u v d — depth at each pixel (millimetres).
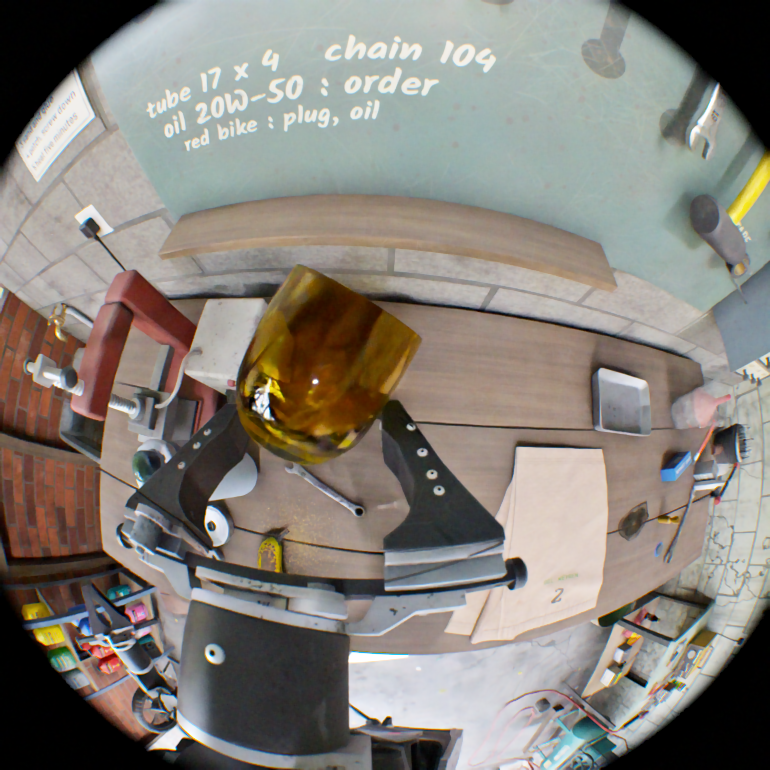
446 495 96
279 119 169
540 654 866
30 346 439
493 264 389
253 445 403
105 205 211
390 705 769
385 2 54
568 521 368
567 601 321
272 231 250
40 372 111
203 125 152
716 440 502
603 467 398
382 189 262
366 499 386
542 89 114
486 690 794
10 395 310
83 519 701
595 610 310
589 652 815
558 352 466
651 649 481
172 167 191
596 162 166
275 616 50
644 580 316
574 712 517
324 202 264
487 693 783
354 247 385
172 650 745
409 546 81
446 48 98
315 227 251
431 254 388
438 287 465
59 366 657
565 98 113
